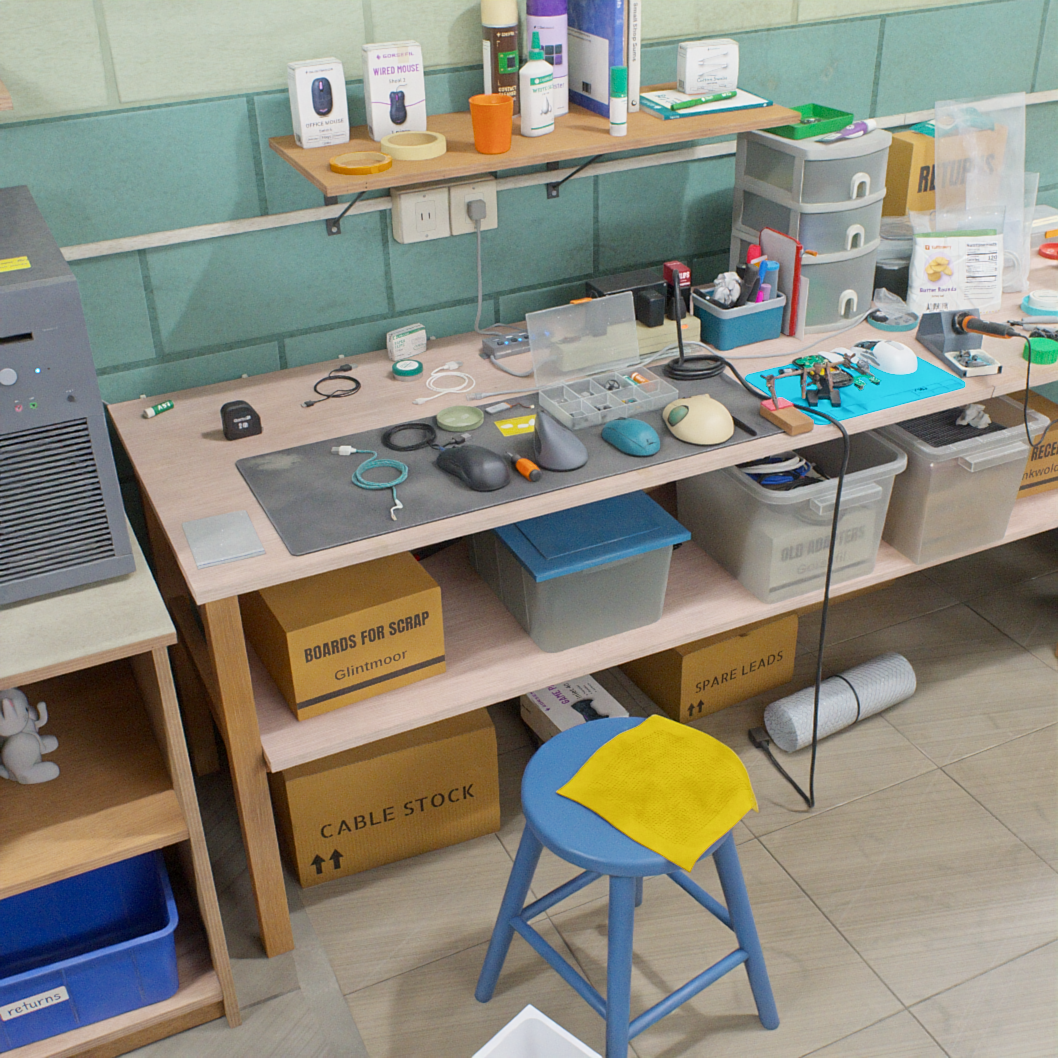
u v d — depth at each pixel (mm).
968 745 2512
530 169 2293
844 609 2907
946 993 2026
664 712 2617
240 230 2111
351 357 2278
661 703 2616
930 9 2499
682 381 2157
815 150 2152
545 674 2043
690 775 1793
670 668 2544
